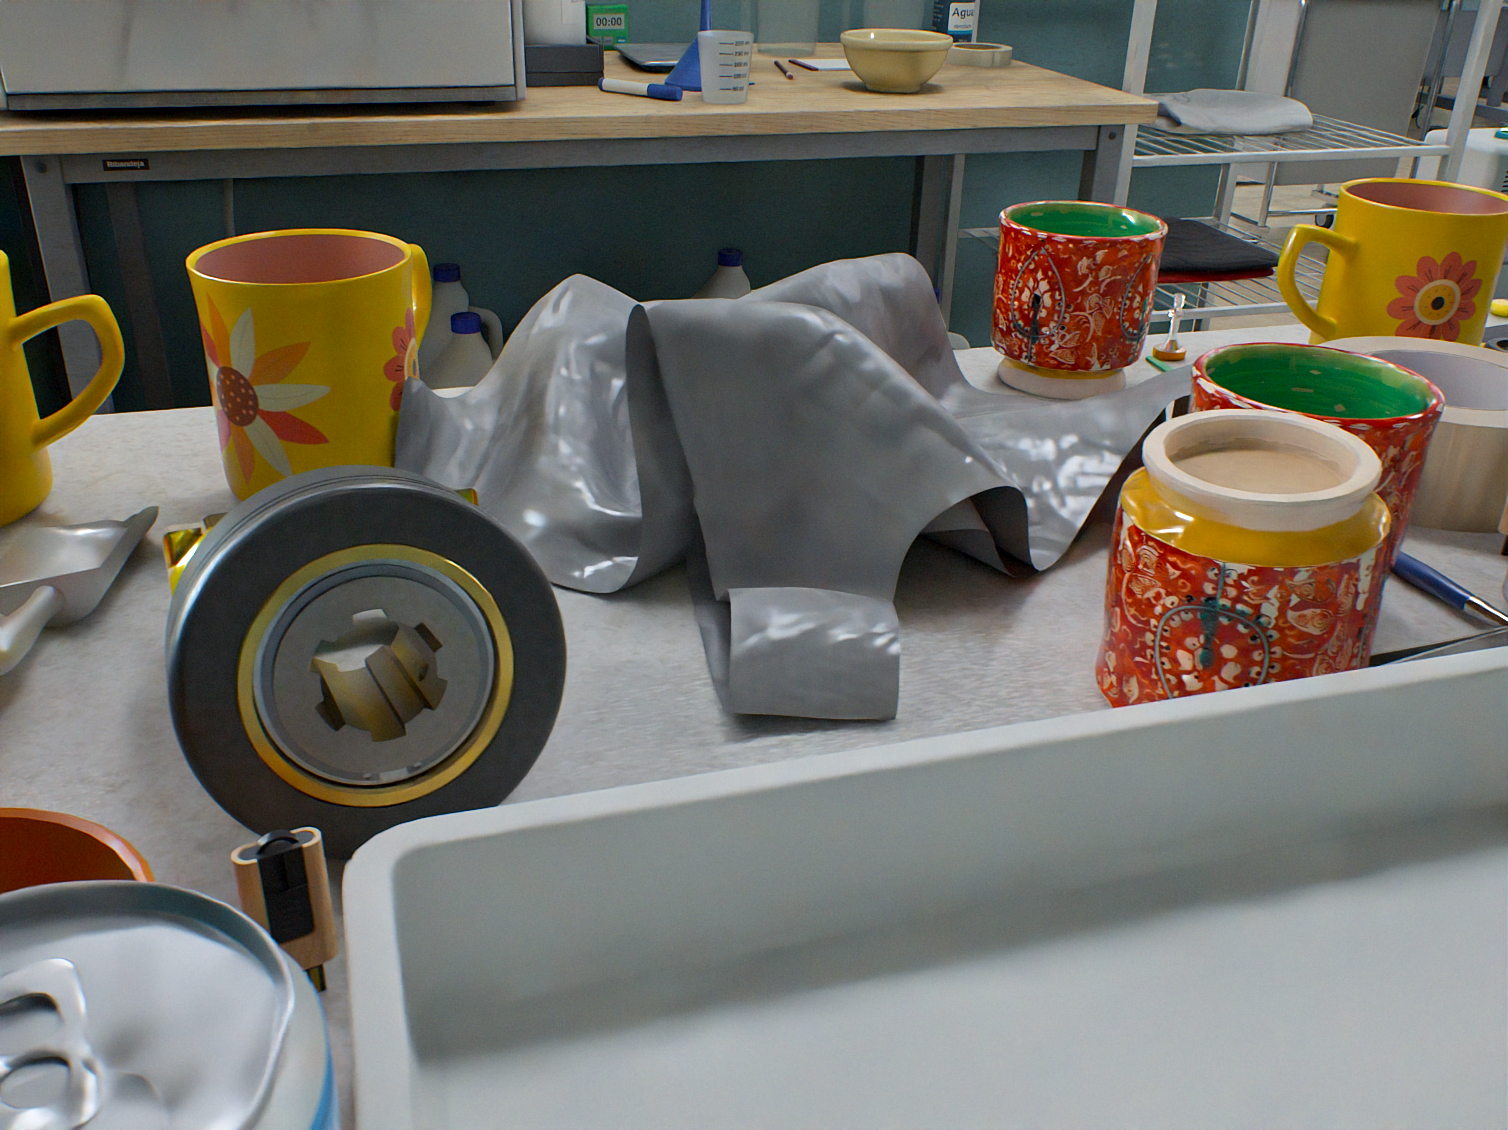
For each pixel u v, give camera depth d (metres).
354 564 0.344
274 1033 0.176
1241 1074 0.309
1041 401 0.672
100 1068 0.172
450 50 1.626
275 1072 0.170
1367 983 0.336
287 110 1.666
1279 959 0.342
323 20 1.572
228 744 0.334
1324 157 2.164
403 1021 0.258
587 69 1.889
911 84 1.911
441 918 0.314
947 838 0.350
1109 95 1.955
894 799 0.339
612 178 2.485
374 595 0.344
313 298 0.516
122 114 1.612
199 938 0.192
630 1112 0.295
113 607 0.493
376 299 0.532
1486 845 0.385
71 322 1.653
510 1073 0.304
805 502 0.510
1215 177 2.851
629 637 0.483
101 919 0.195
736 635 0.437
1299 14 3.996
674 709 0.443
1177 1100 0.302
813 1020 0.320
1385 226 0.689
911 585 0.524
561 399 0.578
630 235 2.542
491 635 0.363
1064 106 1.873
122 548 0.490
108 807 0.390
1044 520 0.554
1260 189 5.387
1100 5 2.609
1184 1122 0.297
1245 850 0.379
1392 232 0.688
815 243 2.656
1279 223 4.868
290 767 0.341
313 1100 0.173
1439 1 4.129
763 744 0.427
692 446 0.500
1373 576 0.403
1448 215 0.672
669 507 0.505
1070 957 0.341
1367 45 4.126
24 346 2.321
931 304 0.712
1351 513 0.399
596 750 0.422
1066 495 0.558
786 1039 0.315
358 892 0.288
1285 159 2.145
